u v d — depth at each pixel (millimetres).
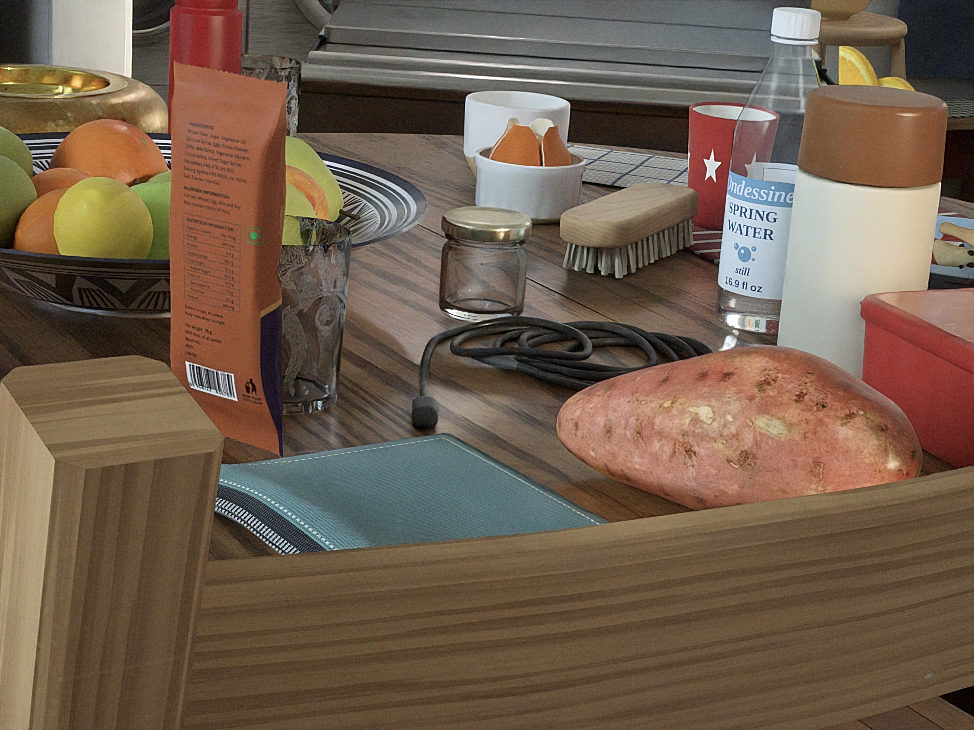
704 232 1645
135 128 1438
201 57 1572
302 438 1123
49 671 377
